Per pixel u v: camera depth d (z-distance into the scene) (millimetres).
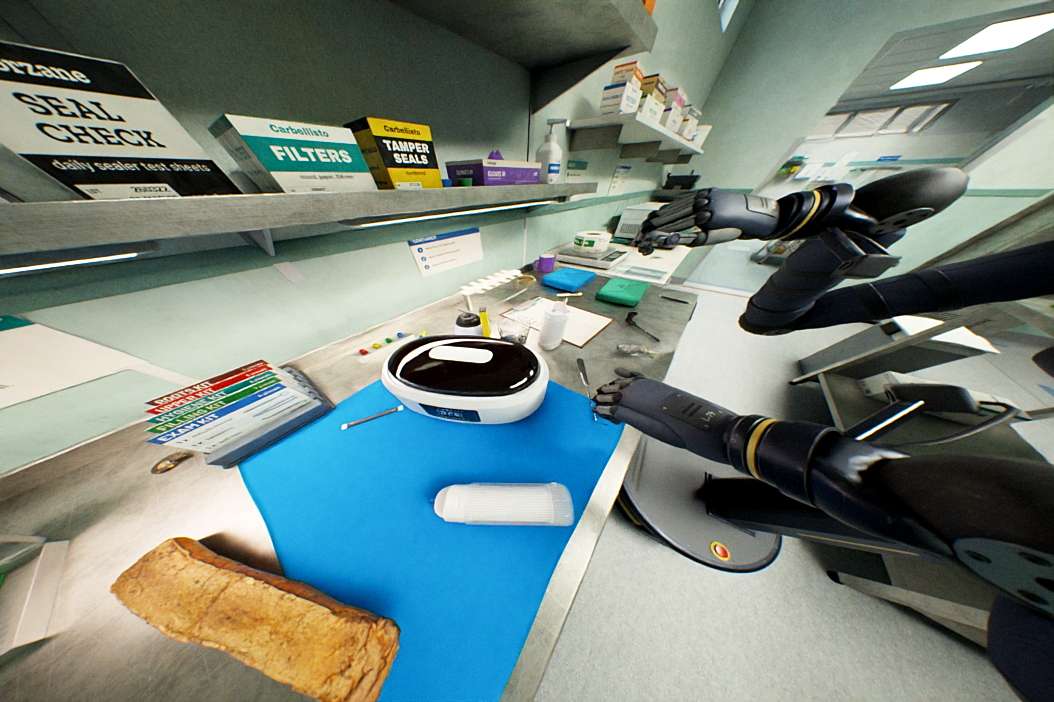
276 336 491
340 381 479
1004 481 79
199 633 189
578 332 613
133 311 336
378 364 522
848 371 1289
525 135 679
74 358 319
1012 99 3541
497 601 224
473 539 263
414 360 332
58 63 164
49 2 207
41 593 228
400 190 309
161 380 398
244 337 451
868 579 733
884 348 1060
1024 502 74
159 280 334
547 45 465
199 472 330
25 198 244
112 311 322
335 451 353
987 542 75
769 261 3490
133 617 220
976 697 565
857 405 1092
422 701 182
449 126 511
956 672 594
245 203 216
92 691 188
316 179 284
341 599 227
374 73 381
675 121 1025
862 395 1141
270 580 218
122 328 337
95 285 298
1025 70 3166
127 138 196
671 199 2268
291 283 458
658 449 877
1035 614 75
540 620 215
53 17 211
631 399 212
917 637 640
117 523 282
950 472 88
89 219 166
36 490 314
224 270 376
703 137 1562
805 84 1475
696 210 233
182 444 297
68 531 276
